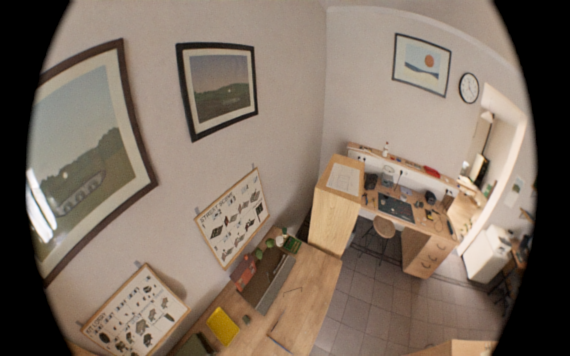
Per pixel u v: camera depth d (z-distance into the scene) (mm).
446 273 995
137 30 172
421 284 1072
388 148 1463
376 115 1409
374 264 1486
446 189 934
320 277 819
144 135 294
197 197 521
